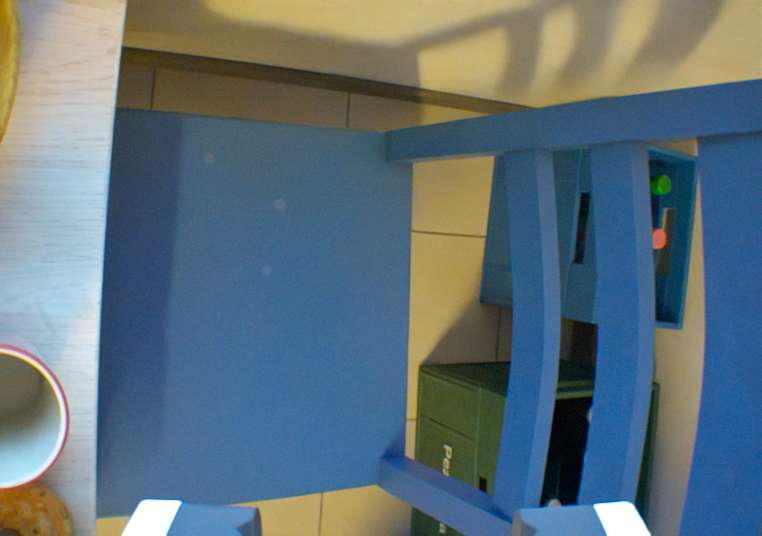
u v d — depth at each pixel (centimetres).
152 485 82.7
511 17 89.6
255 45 112.9
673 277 130.2
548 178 71.4
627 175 61.8
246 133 85.7
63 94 51.4
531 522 9.2
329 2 89.2
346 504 141.6
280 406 88.3
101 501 80.5
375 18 94.8
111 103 52.8
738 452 53.6
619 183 62.8
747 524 51.7
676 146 137.8
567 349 159.8
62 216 51.8
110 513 81.0
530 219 72.4
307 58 119.7
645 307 62.4
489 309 151.9
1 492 48.1
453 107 145.9
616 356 64.6
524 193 72.9
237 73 127.1
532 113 70.6
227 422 85.9
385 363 93.2
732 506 53.3
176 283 83.3
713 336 56.7
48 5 50.7
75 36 51.6
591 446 66.3
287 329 88.3
